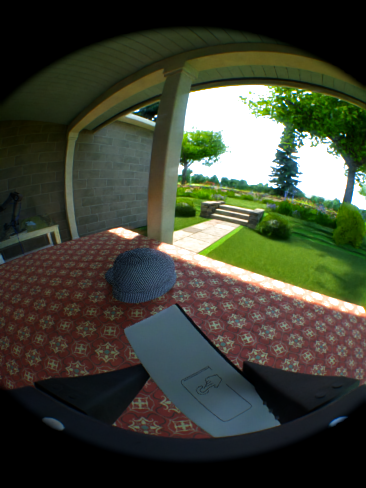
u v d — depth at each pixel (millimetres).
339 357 141
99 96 688
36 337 150
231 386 54
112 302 314
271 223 3718
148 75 421
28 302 222
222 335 260
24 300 221
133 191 3025
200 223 4440
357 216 2860
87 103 782
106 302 310
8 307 170
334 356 151
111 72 351
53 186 1576
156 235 892
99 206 2477
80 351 170
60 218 1890
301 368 154
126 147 2356
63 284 330
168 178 741
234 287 421
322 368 134
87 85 439
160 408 100
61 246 545
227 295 385
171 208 862
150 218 868
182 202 4995
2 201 889
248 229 4267
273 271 2023
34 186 1293
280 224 3481
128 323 265
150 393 127
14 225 710
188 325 93
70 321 227
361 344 140
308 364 158
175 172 766
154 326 93
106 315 273
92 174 2077
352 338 176
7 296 197
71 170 1604
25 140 750
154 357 73
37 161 1140
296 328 262
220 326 283
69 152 1417
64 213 1926
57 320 216
